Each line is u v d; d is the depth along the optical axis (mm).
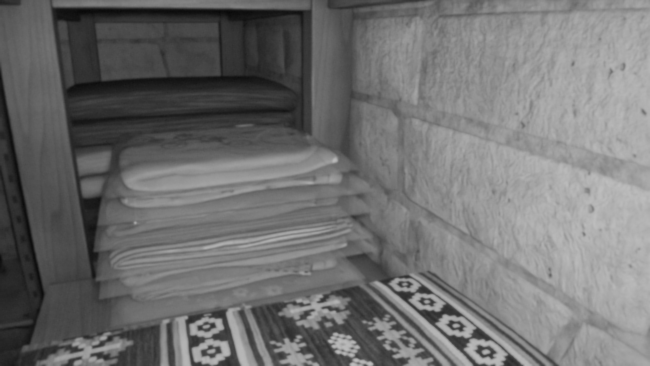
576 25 361
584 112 363
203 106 760
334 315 433
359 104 738
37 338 545
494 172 469
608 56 338
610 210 352
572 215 386
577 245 384
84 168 730
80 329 565
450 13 508
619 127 337
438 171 560
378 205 717
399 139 640
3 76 573
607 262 358
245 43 1415
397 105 635
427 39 554
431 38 543
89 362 368
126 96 722
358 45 718
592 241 370
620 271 348
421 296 466
